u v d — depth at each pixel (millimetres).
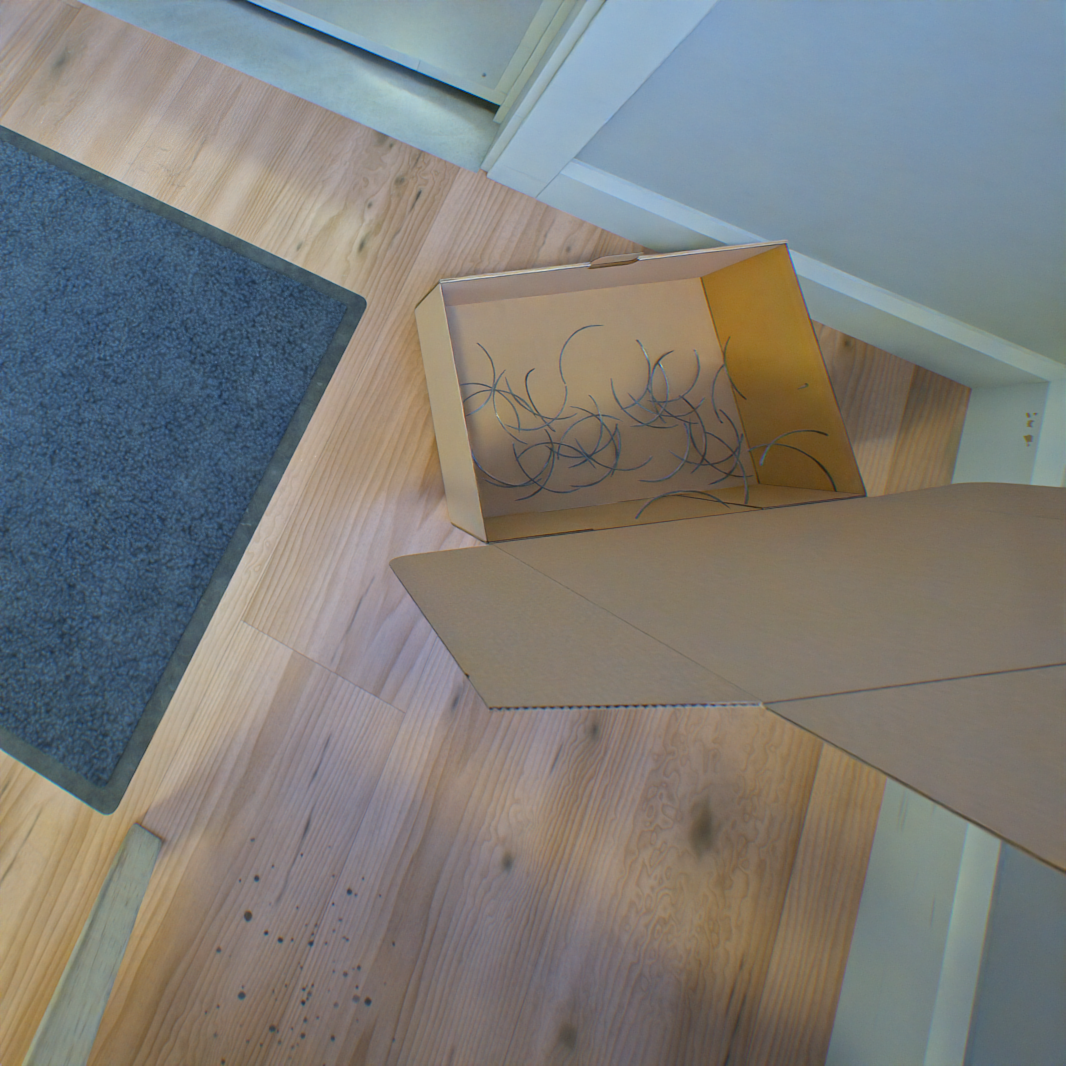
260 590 495
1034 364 474
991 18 285
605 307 547
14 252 567
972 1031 361
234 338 543
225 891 441
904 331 506
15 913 439
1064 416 461
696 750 462
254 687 476
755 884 439
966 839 398
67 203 580
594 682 195
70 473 513
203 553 495
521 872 442
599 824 450
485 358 537
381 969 428
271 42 633
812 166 410
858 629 210
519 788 456
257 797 456
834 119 371
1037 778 126
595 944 431
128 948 433
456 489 473
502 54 536
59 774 459
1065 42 280
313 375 536
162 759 464
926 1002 380
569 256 569
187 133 608
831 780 456
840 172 404
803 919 433
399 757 462
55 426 524
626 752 462
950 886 394
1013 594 224
